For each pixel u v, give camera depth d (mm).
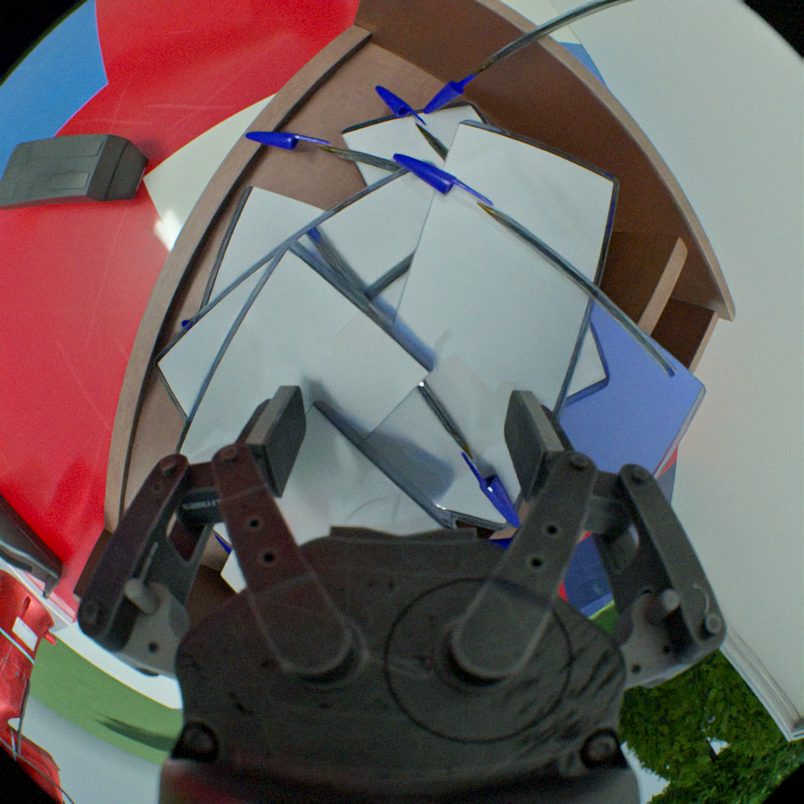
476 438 138
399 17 80
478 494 143
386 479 129
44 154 75
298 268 118
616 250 174
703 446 402
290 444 112
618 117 87
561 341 127
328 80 115
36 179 82
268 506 64
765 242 163
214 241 138
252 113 172
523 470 107
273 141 112
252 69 151
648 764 2097
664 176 102
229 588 208
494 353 130
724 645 364
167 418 165
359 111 128
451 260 123
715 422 358
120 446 152
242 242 142
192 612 169
